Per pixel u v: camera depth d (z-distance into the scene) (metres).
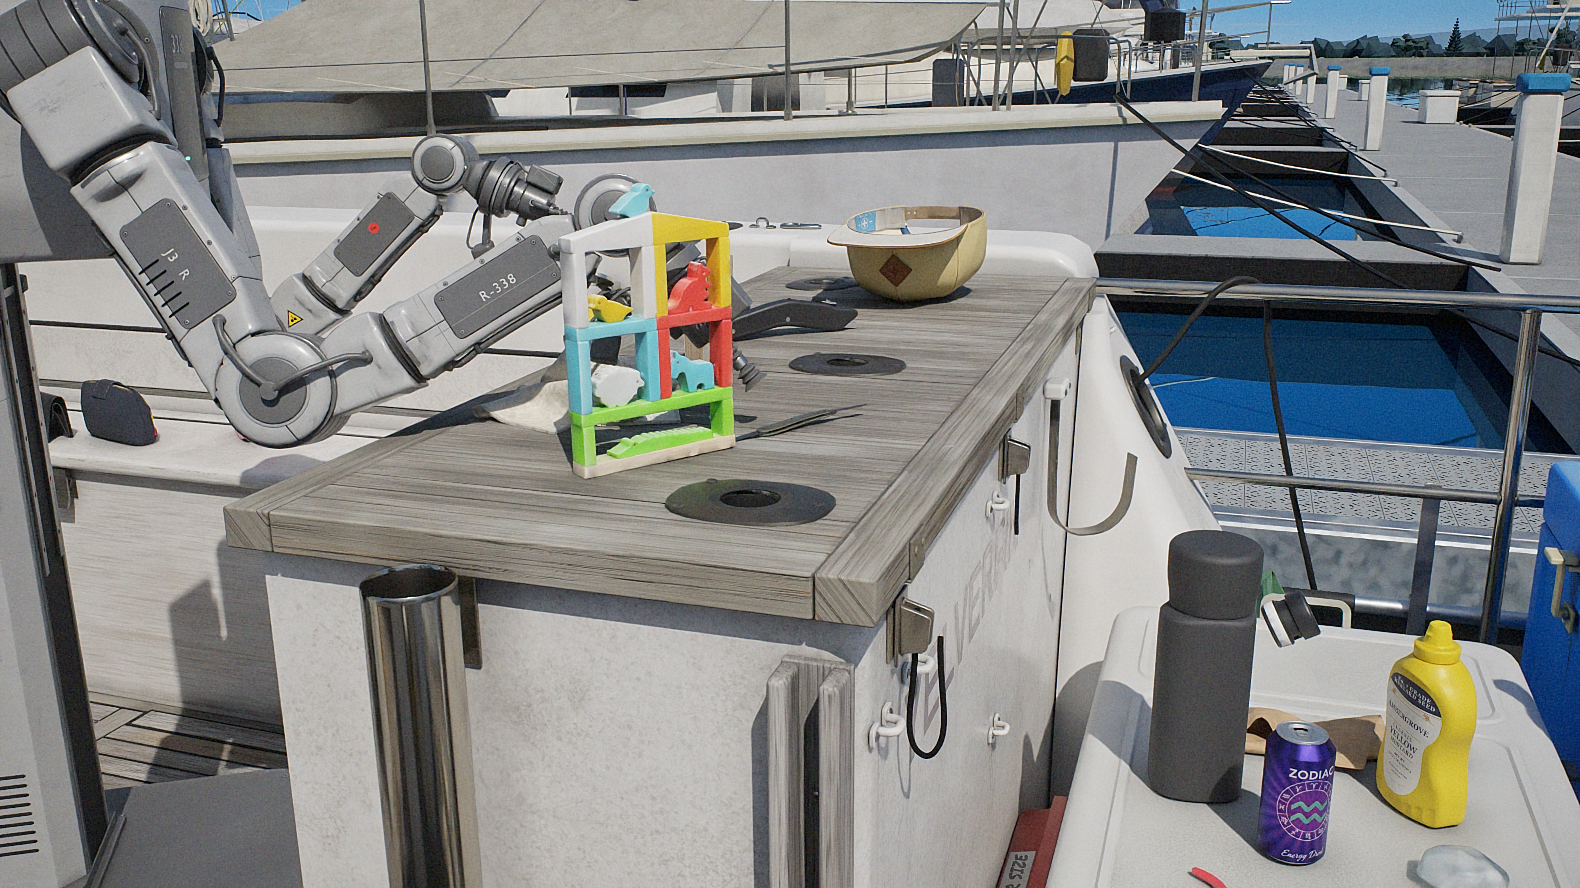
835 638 0.861
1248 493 3.607
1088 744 1.440
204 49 1.526
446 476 1.036
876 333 1.569
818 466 1.052
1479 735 1.434
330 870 1.055
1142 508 1.910
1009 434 1.326
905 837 1.030
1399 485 1.999
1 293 1.313
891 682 0.943
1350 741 1.383
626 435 1.145
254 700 2.391
